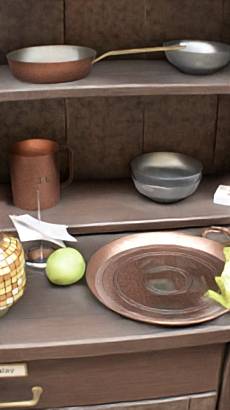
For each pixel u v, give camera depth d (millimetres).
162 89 1068
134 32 1237
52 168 1202
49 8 1184
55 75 1049
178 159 1334
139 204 1259
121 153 1363
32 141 1261
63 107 1291
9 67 1199
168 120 1343
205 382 1007
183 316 941
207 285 1024
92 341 891
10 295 882
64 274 989
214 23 1252
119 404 1002
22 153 1262
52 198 1230
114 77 1109
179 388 1004
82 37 1225
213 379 1007
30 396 960
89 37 1227
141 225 1193
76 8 1193
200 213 1223
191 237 1152
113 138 1343
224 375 1011
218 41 1273
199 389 1014
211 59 1097
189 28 1250
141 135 1350
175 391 1006
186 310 957
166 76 1124
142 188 1238
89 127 1322
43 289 1015
